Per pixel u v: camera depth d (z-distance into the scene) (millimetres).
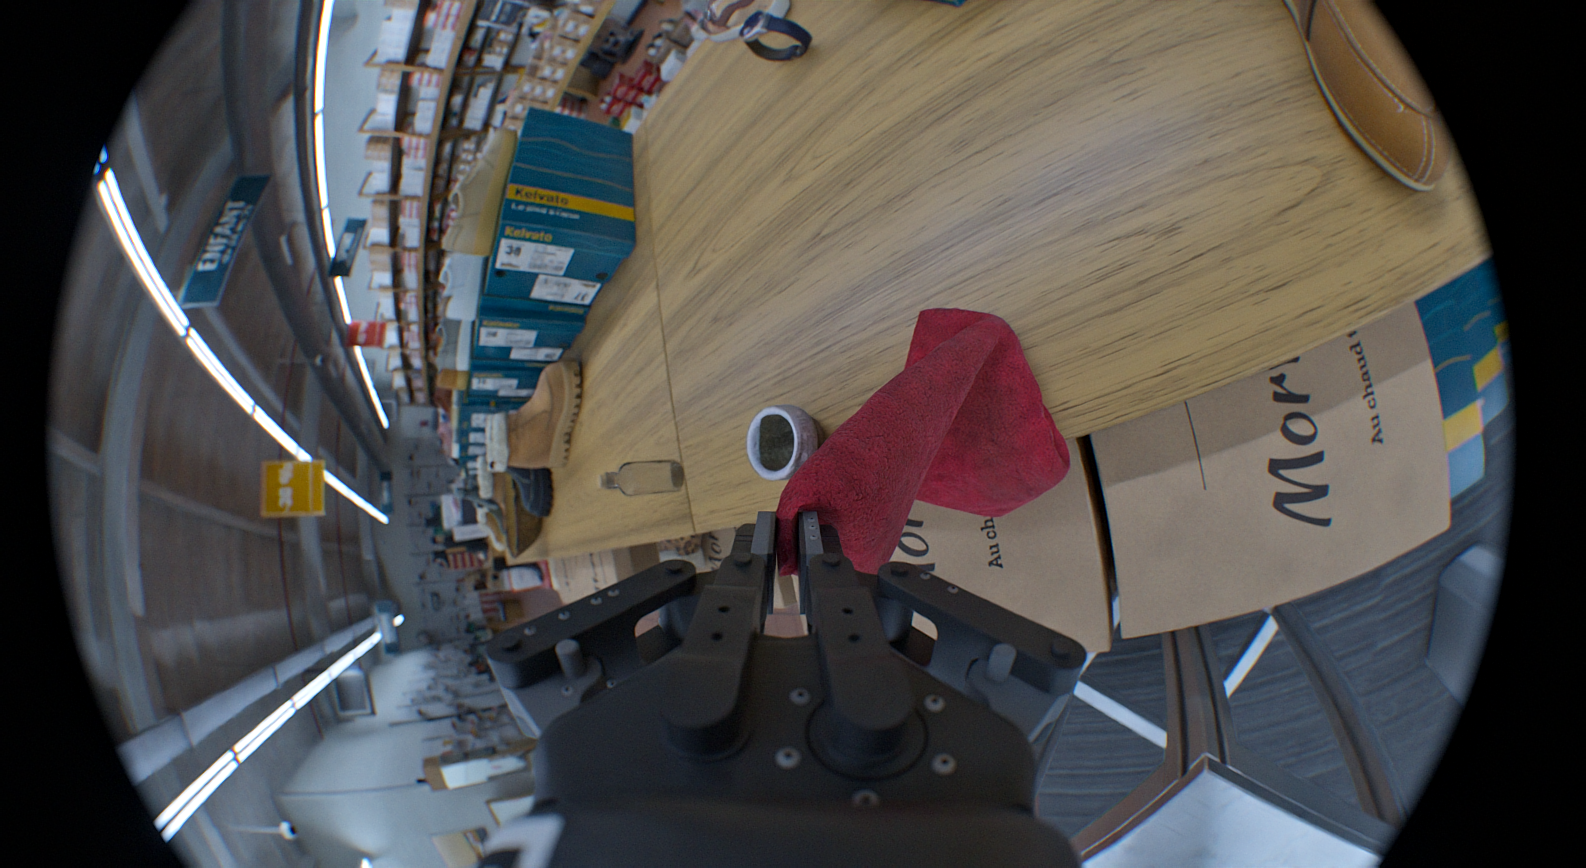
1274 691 346
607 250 577
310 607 3187
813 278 332
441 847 1844
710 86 455
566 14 1369
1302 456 119
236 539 1741
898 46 249
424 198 4189
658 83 2340
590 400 725
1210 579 167
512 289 602
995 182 216
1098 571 230
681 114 510
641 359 562
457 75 2728
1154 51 110
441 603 9508
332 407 5738
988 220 223
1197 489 180
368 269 5297
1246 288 113
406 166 3586
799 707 60
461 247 473
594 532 730
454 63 2506
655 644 100
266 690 1129
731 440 414
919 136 251
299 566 3394
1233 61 69
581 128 565
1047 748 475
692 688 54
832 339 320
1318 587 97
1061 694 61
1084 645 231
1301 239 79
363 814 1438
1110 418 180
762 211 377
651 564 910
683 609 101
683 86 514
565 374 725
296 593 3063
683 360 479
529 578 3325
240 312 1797
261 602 2008
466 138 3885
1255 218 99
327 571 4649
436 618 9236
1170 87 113
